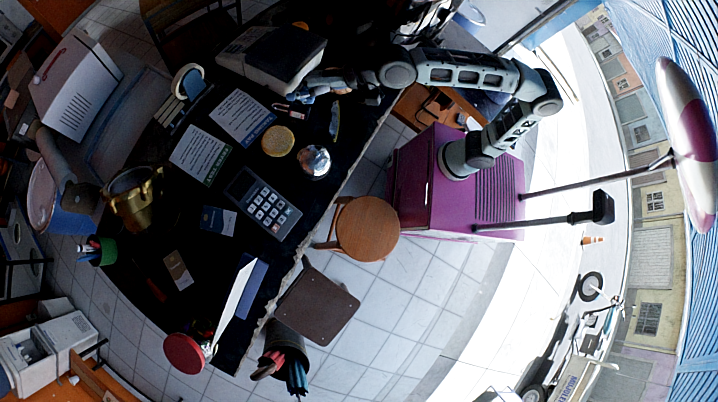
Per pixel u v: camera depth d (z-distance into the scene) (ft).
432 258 5.531
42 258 1.936
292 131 1.765
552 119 8.475
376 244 3.674
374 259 3.634
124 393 2.331
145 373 3.109
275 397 4.113
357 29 1.583
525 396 5.830
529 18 3.985
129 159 1.344
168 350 0.891
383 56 1.298
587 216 1.520
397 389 4.896
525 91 1.298
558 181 7.780
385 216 3.762
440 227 3.353
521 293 6.353
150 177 1.044
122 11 3.471
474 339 5.654
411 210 3.937
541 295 6.725
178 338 0.933
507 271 6.209
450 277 5.612
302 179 1.745
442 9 1.309
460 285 5.670
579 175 8.849
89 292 2.908
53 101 0.668
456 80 1.350
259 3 5.180
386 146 5.556
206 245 1.502
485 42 6.066
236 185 1.504
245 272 1.169
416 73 1.330
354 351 4.788
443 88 3.613
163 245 1.393
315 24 1.944
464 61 1.273
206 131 1.583
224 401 3.703
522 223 2.521
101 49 0.979
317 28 1.943
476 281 5.826
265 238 1.628
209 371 3.792
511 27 4.783
